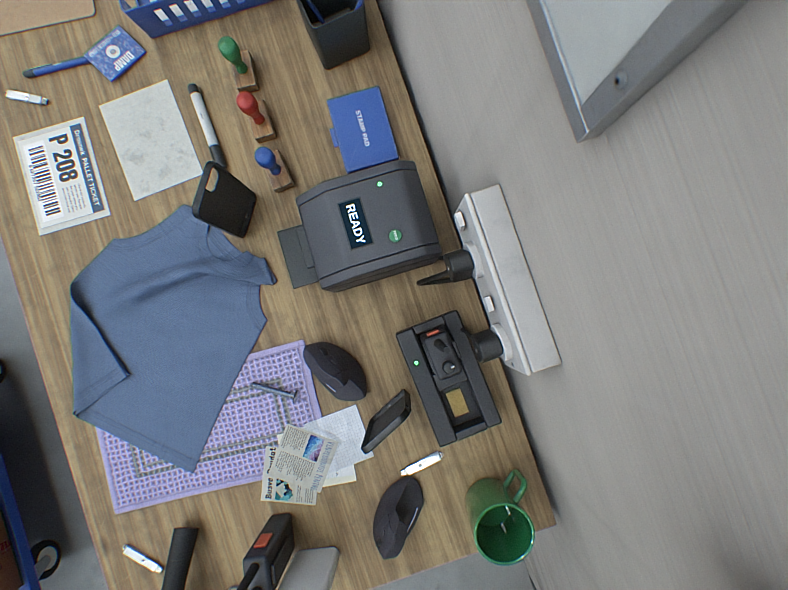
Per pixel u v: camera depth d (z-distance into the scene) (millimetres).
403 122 650
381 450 631
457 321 593
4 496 1298
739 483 204
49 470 1479
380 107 634
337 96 651
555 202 299
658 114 177
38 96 646
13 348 1495
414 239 509
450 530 627
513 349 412
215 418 628
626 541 388
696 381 211
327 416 631
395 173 512
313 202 523
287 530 596
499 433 632
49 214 642
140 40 655
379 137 633
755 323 163
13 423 1485
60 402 634
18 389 1489
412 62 597
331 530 627
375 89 635
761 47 127
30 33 655
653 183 193
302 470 625
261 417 630
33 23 653
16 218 645
